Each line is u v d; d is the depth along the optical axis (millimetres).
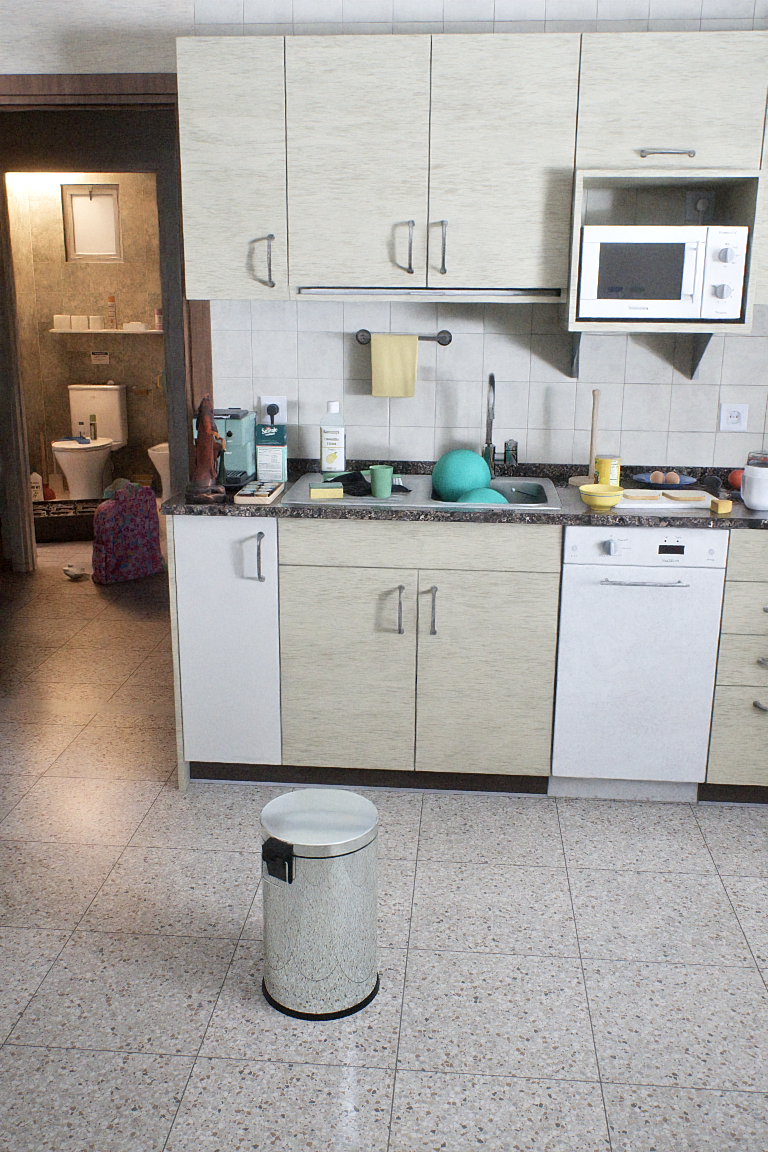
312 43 2903
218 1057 2137
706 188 3227
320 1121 1976
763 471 2918
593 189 3253
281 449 3297
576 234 2912
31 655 4440
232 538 3032
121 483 5448
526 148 2930
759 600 2957
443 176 2966
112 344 7670
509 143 2930
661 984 2372
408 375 3369
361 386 3467
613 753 3102
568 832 3032
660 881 2785
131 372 7713
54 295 7611
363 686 3119
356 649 3091
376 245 3029
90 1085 2060
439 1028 2226
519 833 3024
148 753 3521
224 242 3061
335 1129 1957
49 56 3278
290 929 2207
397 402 3472
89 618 4938
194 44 2928
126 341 7656
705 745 3073
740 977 2399
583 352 3383
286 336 3444
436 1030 2220
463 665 3077
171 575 3077
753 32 2810
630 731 3080
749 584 2948
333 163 2981
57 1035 2196
